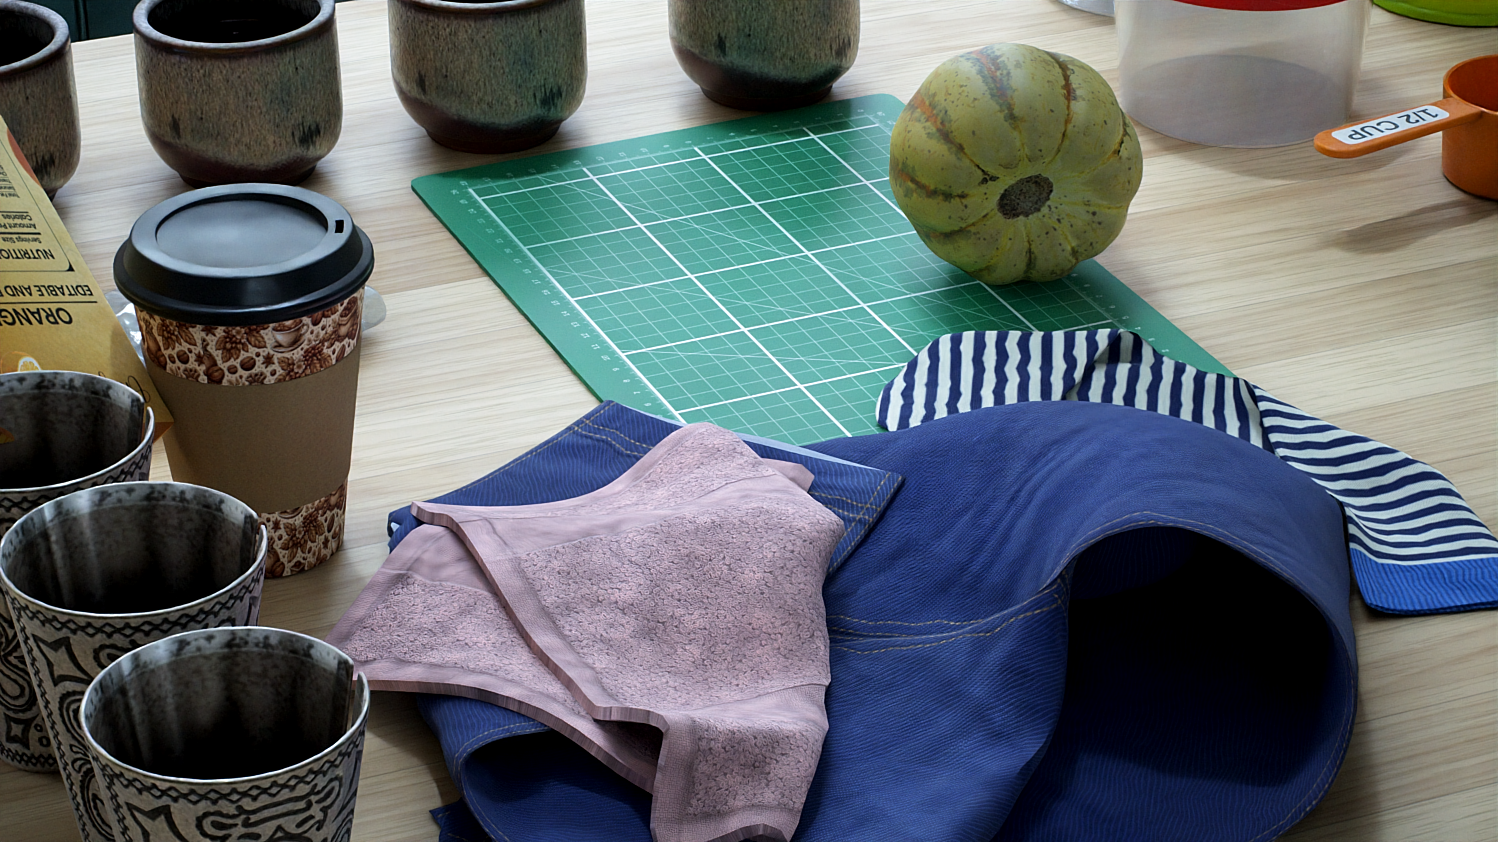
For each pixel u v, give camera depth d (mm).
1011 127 1380
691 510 1215
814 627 1170
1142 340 1370
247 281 1177
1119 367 1354
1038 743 1116
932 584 1208
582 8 1534
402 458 1315
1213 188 1516
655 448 1282
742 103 1577
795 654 1163
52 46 1460
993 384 1349
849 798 1109
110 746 988
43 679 1037
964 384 1351
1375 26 1668
